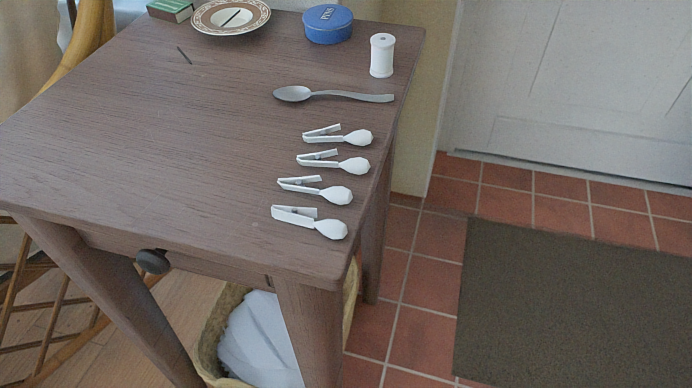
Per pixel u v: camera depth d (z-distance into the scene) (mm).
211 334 882
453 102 1290
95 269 543
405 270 1132
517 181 1336
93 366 984
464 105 1303
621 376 943
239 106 488
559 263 1133
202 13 602
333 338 512
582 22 1067
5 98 648
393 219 1245
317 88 508
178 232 371
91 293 597
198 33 599
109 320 938
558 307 1052
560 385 933
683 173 1266
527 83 1219
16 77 643
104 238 490
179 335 1027
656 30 1037
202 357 833
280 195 397
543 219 1236
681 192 1291
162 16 620
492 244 1176
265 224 375
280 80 521
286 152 436
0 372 982
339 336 558
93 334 919
